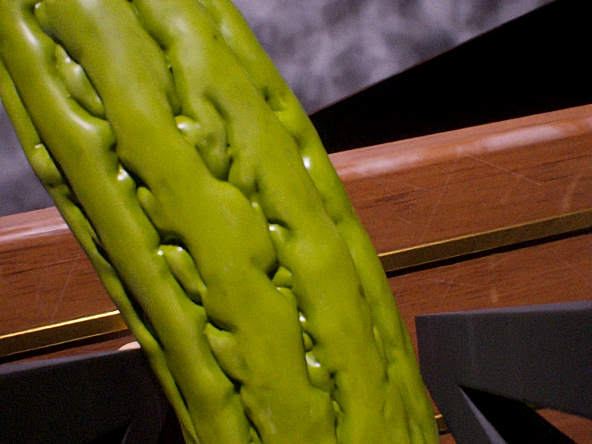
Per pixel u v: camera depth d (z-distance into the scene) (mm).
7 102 83
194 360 81
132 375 95
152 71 74
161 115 73
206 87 76
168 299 79
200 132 76
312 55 404
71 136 75
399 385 91
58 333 239
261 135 78
